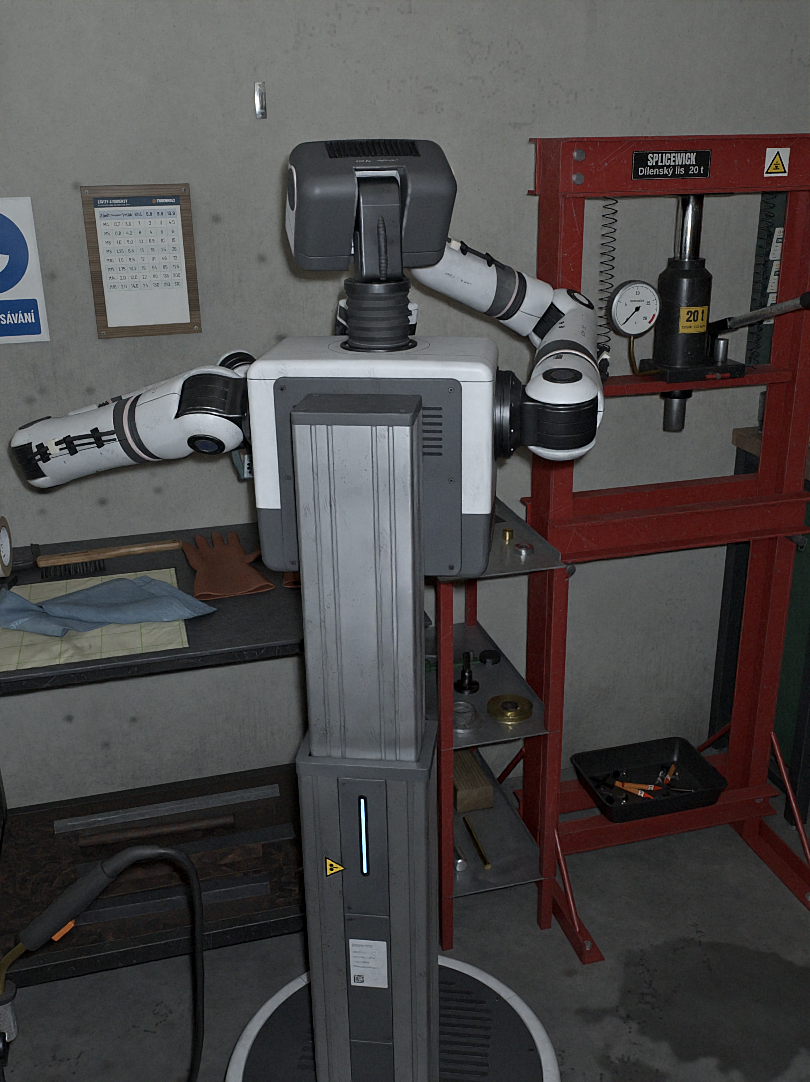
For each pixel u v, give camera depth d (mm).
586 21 2207
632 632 2774
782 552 2292
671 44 2270
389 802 1256
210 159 2104
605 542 2153
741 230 2463
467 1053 1656
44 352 2145
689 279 2014
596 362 1406
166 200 2091
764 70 2345
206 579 2008
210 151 2099
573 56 2224
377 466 1123
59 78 1985
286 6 2046
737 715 2540
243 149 2114
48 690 2396
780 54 2343
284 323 2254
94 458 1432
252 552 2182
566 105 2255
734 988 2115
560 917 2283
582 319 1501
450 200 1216
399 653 1200
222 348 2238
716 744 2905
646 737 2907
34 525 2260
